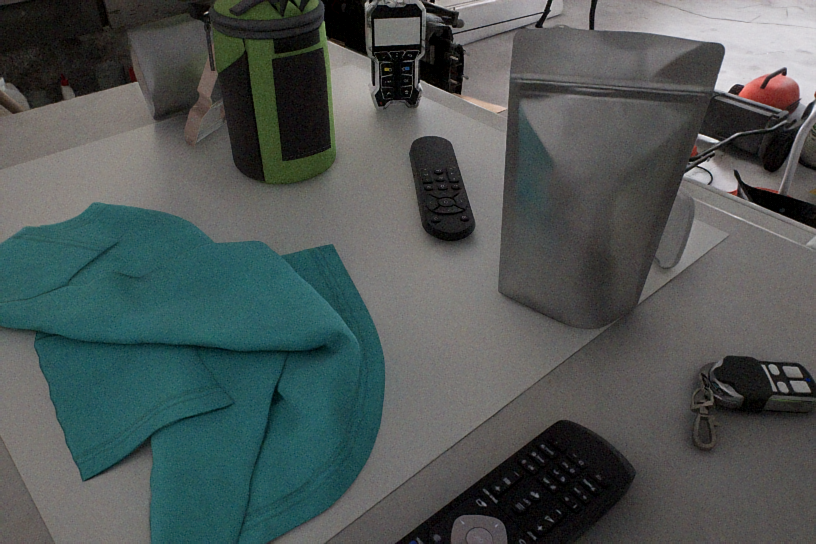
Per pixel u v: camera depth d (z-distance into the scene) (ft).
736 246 1.856
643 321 1.606
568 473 1.175
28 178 2.124
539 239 1.513
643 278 1.574
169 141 2.333
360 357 1.381
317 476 1.223
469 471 1.266
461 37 13.483
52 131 2.395
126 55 11.089
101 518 1.181
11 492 1.224
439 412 1.376
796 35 14.259
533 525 1.093
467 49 13.453
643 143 1.353
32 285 1.669
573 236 1.456
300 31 1.838
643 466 1.277
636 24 14.784
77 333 1.506
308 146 2.039
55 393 1.403
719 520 1.188
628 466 1.199
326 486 1.213
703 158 8.044
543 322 1.598
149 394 1.365
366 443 1.304
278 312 1.505
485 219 1.952
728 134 9.566
